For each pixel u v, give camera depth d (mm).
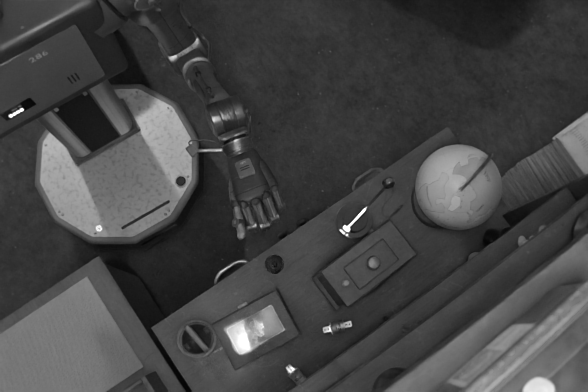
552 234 886
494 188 1278
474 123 2468
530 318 547
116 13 1094
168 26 1326
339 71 2496
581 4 2612
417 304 1115
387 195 1507
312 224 1485
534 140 2462
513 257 876
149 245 2220
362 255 1267
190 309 1431
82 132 1918
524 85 2514
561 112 2494
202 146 2408
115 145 2131
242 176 1270
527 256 877
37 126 2403
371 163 2416
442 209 1291
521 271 872
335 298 1383
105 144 2107
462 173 1266
